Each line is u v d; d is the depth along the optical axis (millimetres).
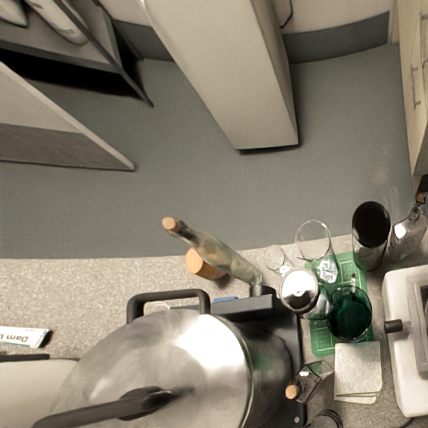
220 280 471
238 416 253
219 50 1125
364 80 1572
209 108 1305
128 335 266
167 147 1552
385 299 389
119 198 1513
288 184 1503
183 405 244
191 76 1202
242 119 1345
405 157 1493
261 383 297
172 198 1509
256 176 1517
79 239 1482
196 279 472
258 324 434
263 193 1500
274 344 373
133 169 1521
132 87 1512
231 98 1264
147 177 1529
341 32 1515
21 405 364
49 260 483
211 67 1171
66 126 1346
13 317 470
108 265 480
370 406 423
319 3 1429
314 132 1543
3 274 481
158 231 1483
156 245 1471
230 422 250
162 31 1100
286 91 1367
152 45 1570
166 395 225
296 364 420
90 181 1527
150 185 1522
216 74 1189
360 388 420
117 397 248
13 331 454
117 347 262
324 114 1556
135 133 1564
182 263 478
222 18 1055
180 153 1546
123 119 1574
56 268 481
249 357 273
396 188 1467
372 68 1578
